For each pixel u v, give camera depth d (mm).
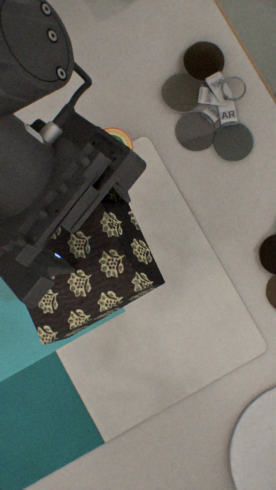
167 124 891
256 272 872
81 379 857
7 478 845
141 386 856
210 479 846
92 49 901
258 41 1671
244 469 837
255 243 875
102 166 539
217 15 906
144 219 877
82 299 662
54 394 855
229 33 903
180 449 850
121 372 858
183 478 846
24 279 553
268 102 894
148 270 650
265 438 836
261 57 1667
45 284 546
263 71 1664
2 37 445
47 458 847
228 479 846
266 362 860
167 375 857
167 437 851
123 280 641
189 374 858
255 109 893
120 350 860
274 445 833
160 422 853
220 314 865
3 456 848
